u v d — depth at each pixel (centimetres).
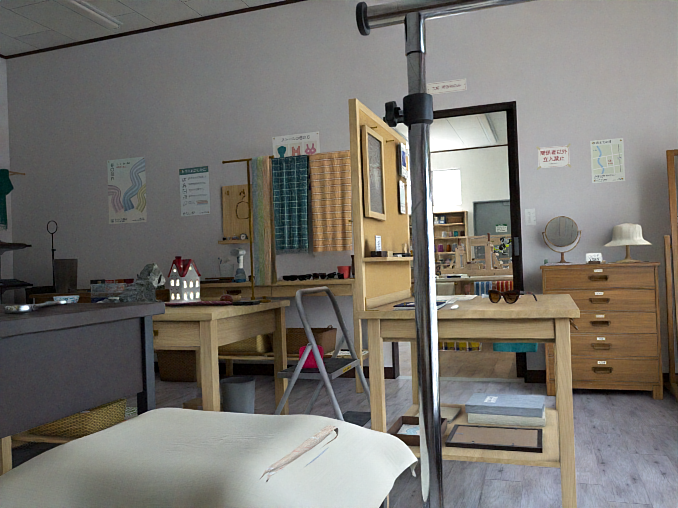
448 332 204.2
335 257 478.0
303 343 439.0
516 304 215.0
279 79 493.3
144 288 264.3
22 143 585.2
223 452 70.3
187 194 522.8
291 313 491.0
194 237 521.1
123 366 107.4
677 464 253.3
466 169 1171.5
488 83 437.7
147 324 113.0
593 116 414.4
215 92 513.4
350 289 417.1
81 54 560.7
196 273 298.5
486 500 223.1
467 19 442.5
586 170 416.1
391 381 452.9
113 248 549.8
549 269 385.5
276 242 478.0
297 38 487.8
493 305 214.3
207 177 516.3
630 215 407.1
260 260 293.6
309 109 484.6
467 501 222.8
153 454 70.6
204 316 231.9
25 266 584.8
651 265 364.7
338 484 72.1
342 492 70.7
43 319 87.5
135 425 83.3
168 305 286.4
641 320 368.0
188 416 87.8
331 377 234.1
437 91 449.7
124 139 545.0
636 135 405.5
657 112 401.3
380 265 234.0
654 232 402.3
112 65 549.0
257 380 477.1
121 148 546.2
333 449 79.0
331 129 478.5
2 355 83.7
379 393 211.8
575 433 302.9
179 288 290.4
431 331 67.4
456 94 445.5
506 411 238.4
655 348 365.5
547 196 424.7
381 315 208.3
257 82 500.0
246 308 257.6
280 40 492.8
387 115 68.6
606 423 318.7
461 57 444.1
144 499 64.0
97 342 101.4
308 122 485.0
